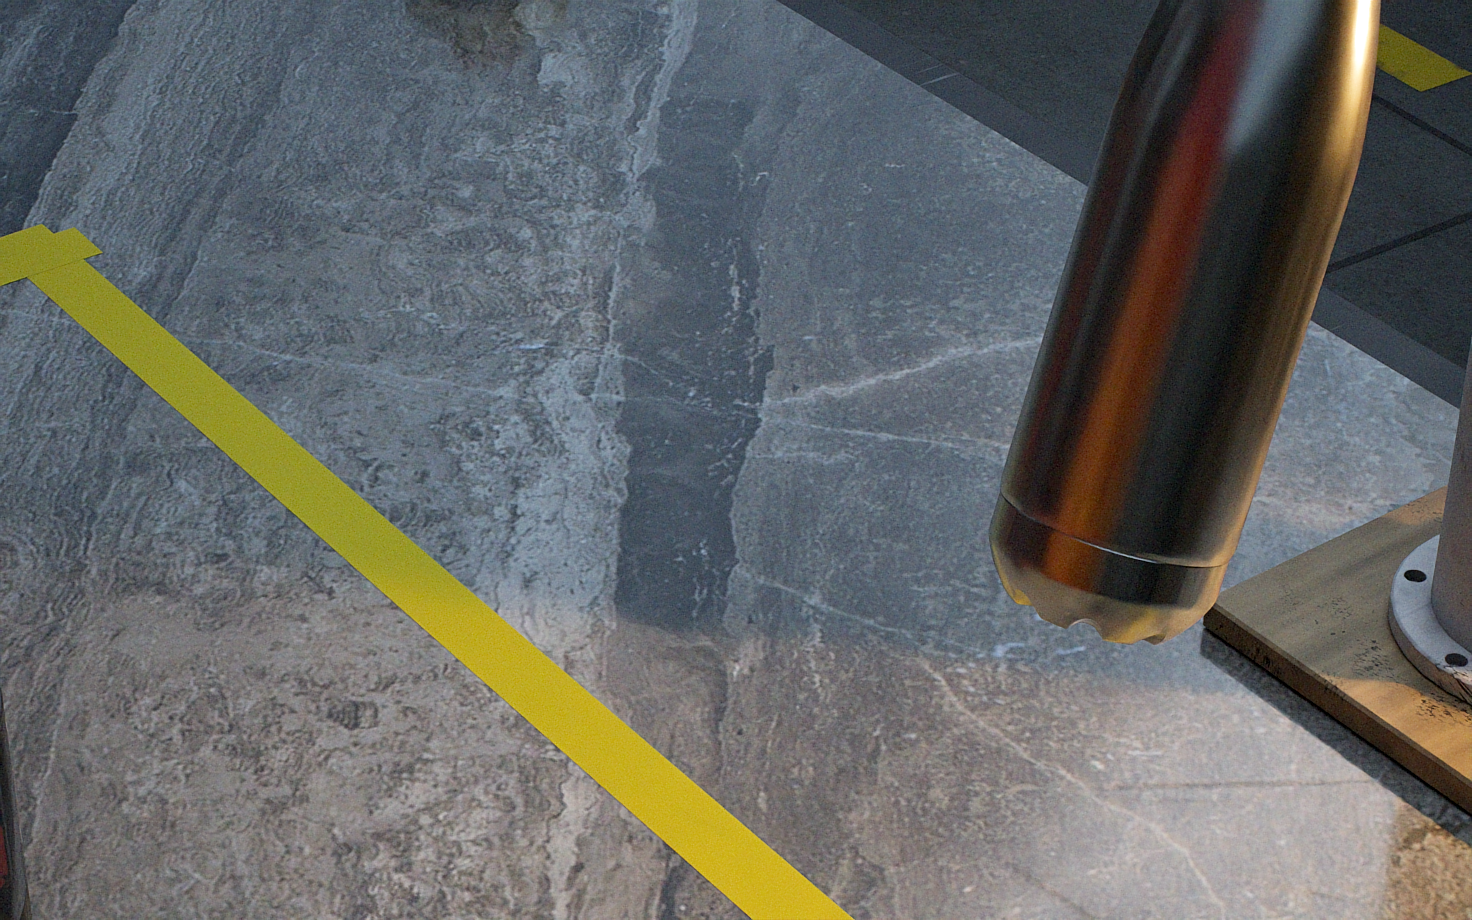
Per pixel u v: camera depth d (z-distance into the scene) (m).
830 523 1.403
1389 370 1.507
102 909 1.198
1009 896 1.210
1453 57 3.335
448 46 1.759
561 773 1.265
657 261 1.579
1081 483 0.932
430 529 1.396
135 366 1.497
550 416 1.468
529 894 1.208
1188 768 1.272
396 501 1.412
